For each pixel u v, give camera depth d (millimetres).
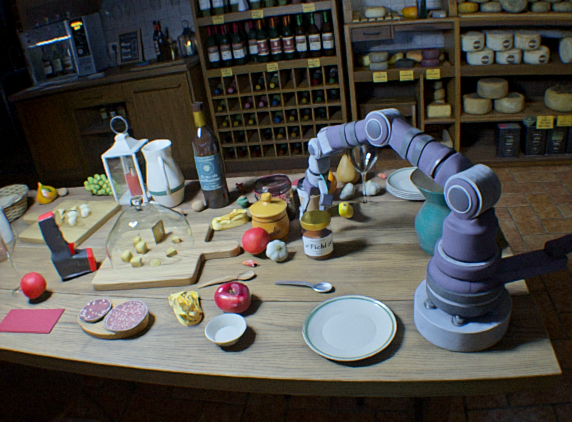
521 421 1294
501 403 1376
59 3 3345
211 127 3402
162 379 769
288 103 3224
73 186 3686
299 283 907
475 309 668
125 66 3356
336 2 2850
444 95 3041
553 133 2798
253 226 1065
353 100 2911
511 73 2635
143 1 3248
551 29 2818
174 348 799
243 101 3255
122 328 825
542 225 2267
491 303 669
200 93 3200
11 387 1127
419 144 683
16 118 5639
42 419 1020
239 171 3469
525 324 719
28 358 833
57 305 955
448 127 3157
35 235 1238
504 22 2497
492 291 658
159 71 2974
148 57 3466
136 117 3221
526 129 2827
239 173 3452
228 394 1606
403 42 3084
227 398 1589
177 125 3197
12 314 935
